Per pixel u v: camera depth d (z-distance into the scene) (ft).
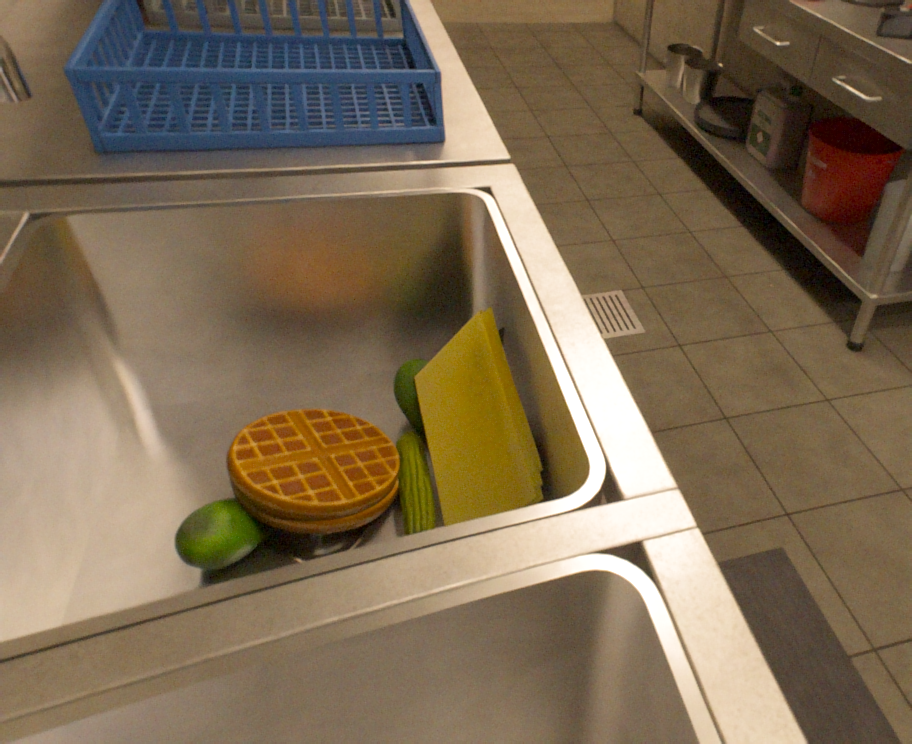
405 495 2.770
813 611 4.828
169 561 2.640
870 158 7.275
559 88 12.336
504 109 11.386
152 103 3.392
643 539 1.742
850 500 5.605
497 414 2.652
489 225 2.998
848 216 7.740
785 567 5.060
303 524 2.563
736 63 11.203
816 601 4.905
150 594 2.545
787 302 7.683
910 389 6.710
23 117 3.229
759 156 8.912
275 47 4.162
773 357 6.914
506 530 1.725
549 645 1.782
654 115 11.702
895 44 6.256
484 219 3.081
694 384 6.507
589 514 1.778
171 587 2.566
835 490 5.669
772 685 1.497
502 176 3.209
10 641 1.488
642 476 1.886
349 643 1.523
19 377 2.340
